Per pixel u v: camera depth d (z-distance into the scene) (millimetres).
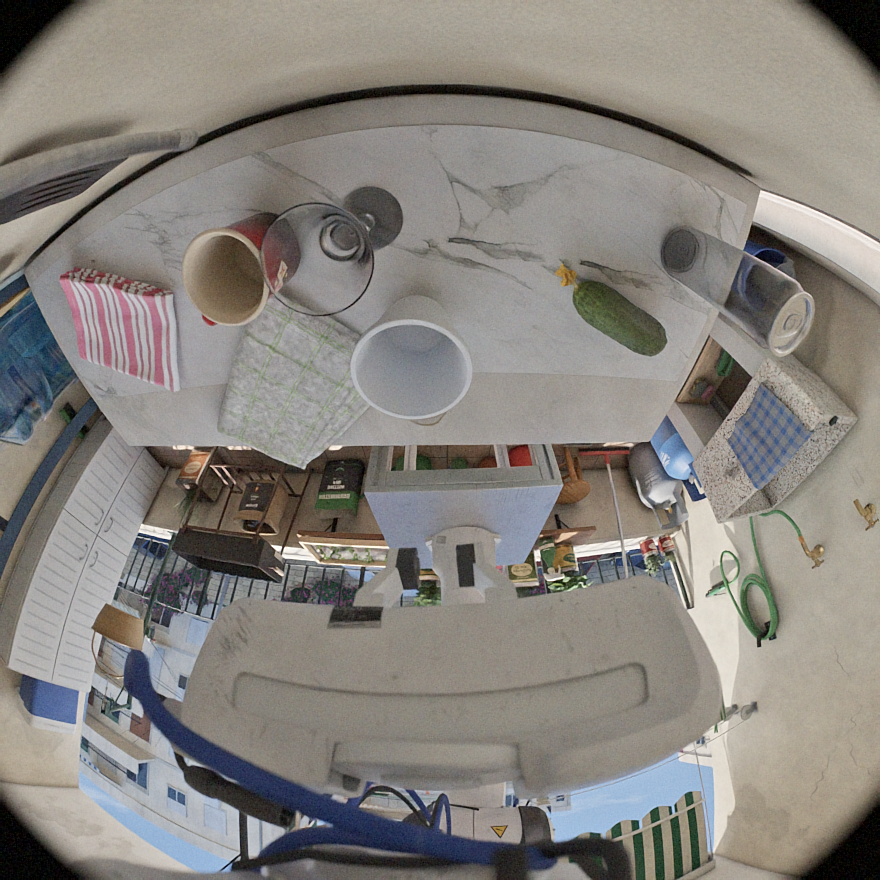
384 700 77
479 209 243
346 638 98
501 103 167
